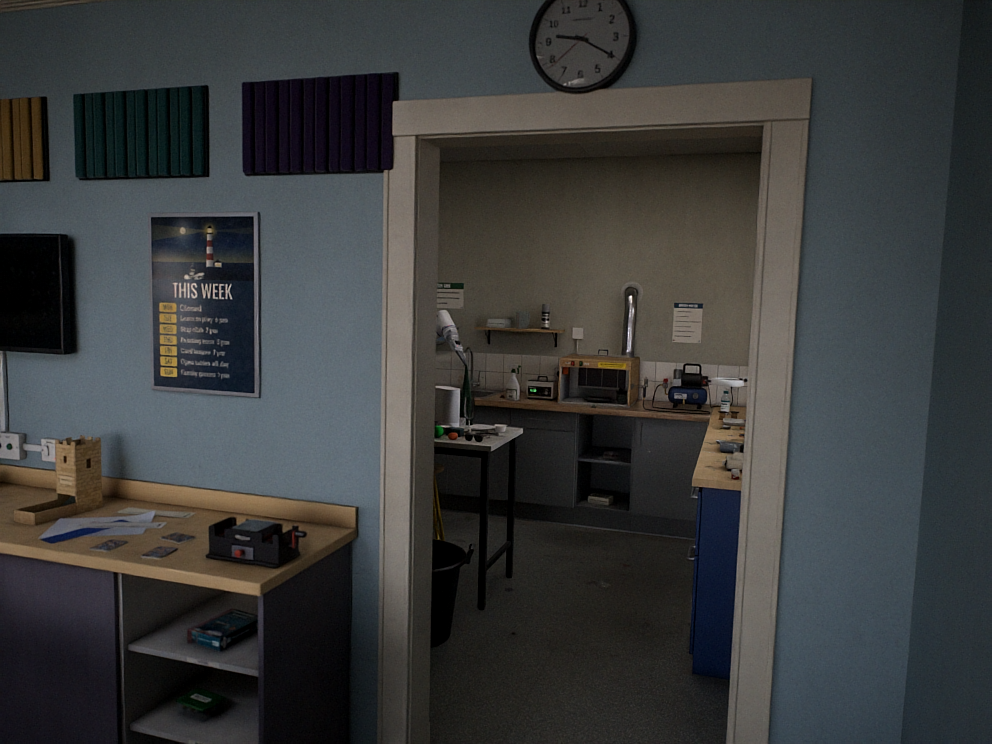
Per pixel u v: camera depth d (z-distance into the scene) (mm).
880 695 2108
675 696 3283
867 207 2011
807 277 2071
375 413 2508
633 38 2112
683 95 2102
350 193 2466
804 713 2174
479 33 2290
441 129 2324
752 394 2117
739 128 2120
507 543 4531
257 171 2529
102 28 2705
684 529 5448
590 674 3455
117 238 2766
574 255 6038
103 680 2279
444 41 2325
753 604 2173
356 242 2475
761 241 2075
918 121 1958
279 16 2488
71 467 2611
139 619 2325
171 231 2673
